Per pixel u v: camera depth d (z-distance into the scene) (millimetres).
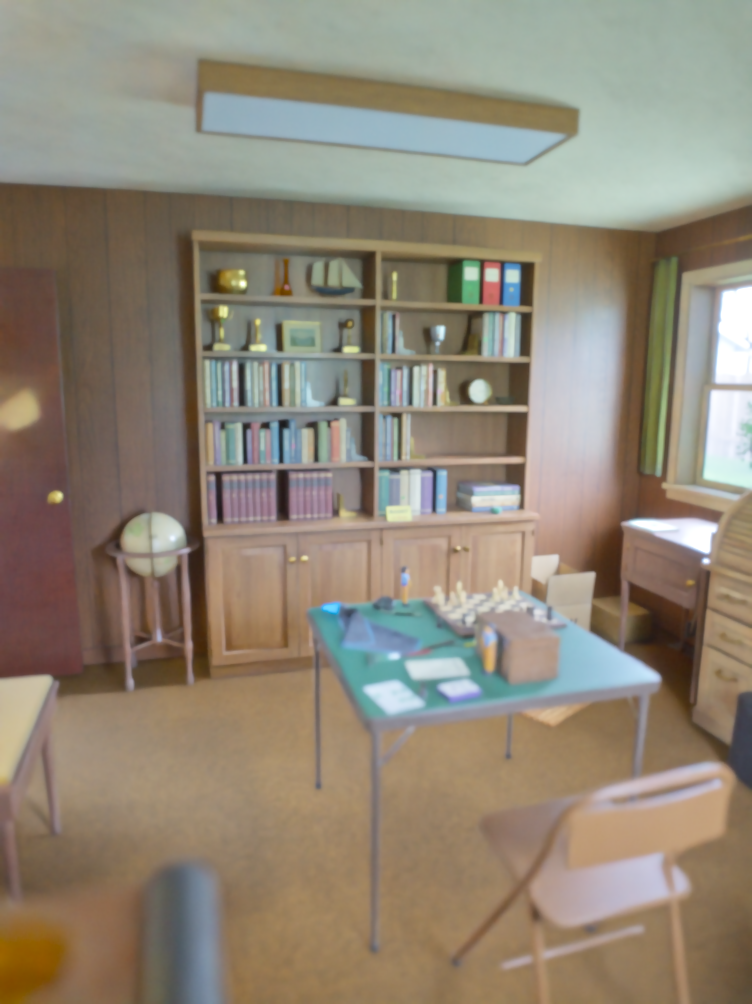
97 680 3439
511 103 2194
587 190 3249
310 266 3582
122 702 3209
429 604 2452
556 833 1260
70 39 1794
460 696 1743
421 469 3838
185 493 3619
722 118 2303
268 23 1726
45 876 2056
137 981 579
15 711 1951
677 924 1481
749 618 2716
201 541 3688
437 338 3667
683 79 2010
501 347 3712
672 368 4056
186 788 2536
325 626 2261
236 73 1954
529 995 1668
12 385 3167
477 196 3396
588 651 2066
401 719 1668
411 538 3621
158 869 2103
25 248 3205
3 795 1619
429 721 1691
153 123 2424
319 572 3505
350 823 2347
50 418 3239
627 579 3613
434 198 3446
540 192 3303
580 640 2154
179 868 691
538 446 4151
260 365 3372
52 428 3249
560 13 1659
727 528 2885
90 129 2474
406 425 3639
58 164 2883
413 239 3716
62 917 648
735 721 2636
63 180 3122
